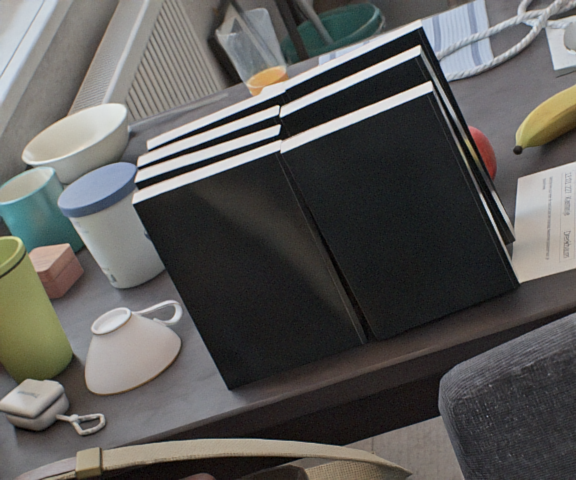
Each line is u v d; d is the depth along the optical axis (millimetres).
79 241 1905
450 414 1143
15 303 1599
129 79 2532
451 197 1394
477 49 1983
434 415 1500
